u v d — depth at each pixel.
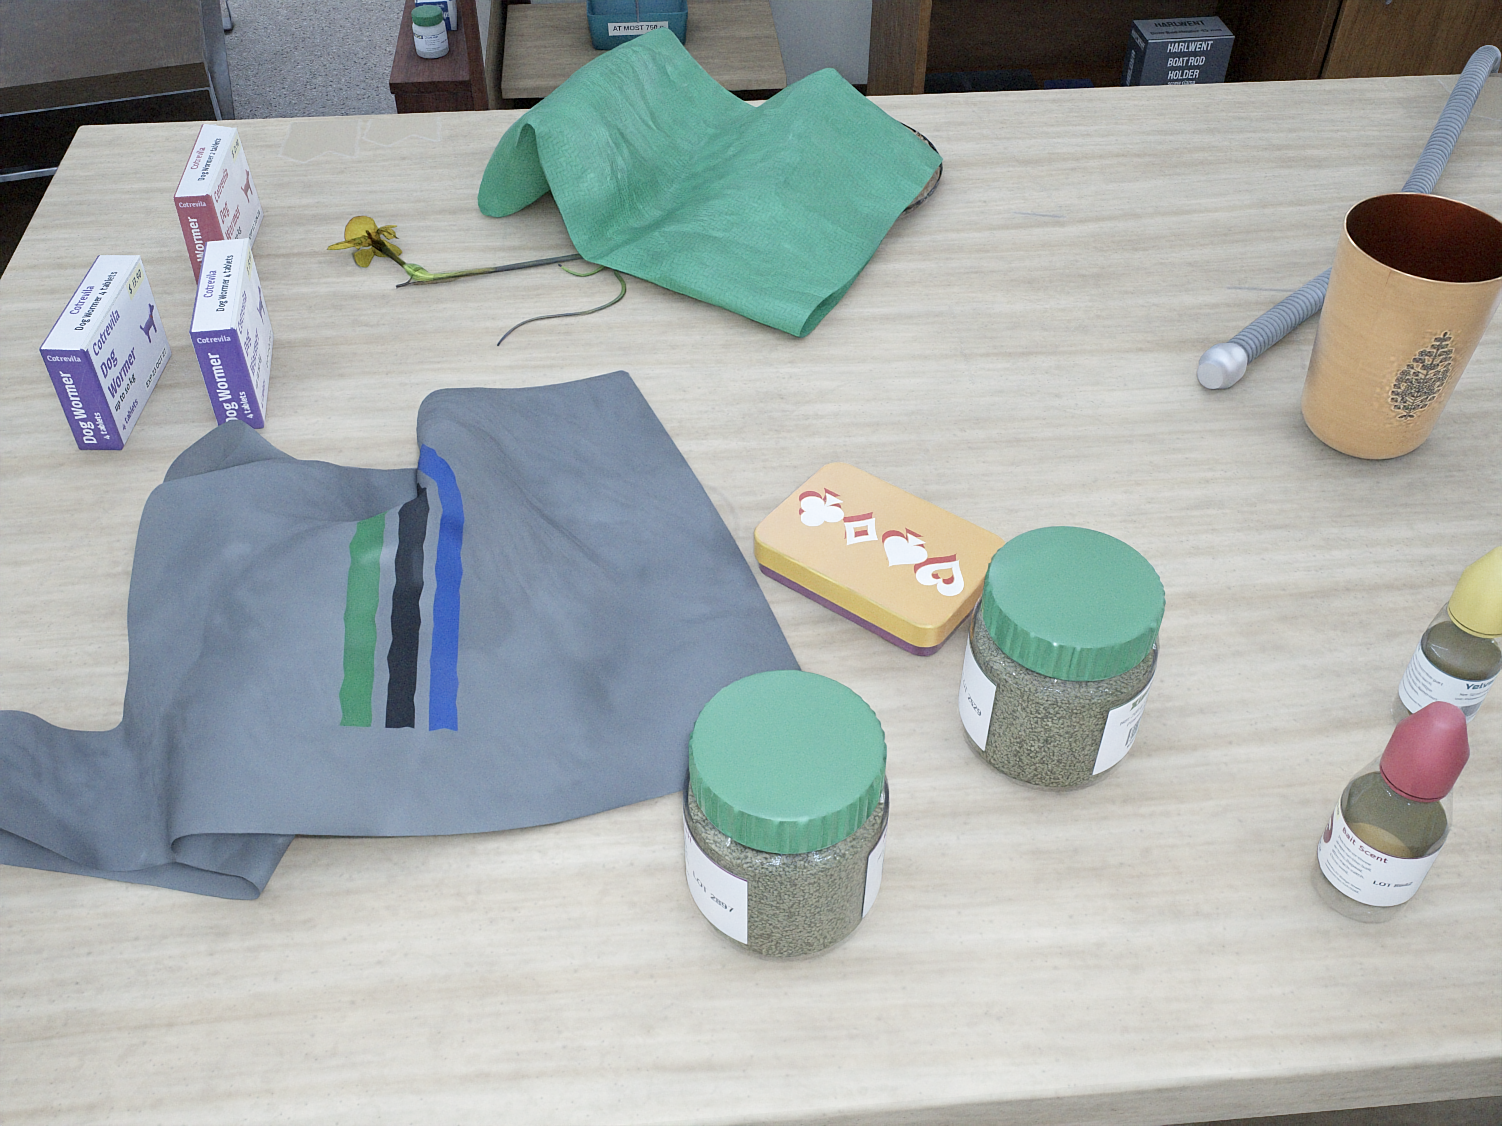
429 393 0.755
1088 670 0.522
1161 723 0.597
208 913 0.530
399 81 2.190
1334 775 0.578
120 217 0.880
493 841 0.553
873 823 0.494
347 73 2.912
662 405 0.749
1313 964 0.517
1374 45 2.299
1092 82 2.686
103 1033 0.496
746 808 0.463
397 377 0.765
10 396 0.752
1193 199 0.902
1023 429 0.736
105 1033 0.496
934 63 2.718
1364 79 1.023
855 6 2.653
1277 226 0.879
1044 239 0.867
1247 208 0.895
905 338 0.793
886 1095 0.481
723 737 0.484
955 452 0.723
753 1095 0.481
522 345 0.786
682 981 0.511
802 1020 0.501
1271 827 0.560
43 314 0.805
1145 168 0.930
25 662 0.618
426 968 0.514
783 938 0.505
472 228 0.873
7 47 1.986
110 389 0.706
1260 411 0.748
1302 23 2.354
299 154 0.936
